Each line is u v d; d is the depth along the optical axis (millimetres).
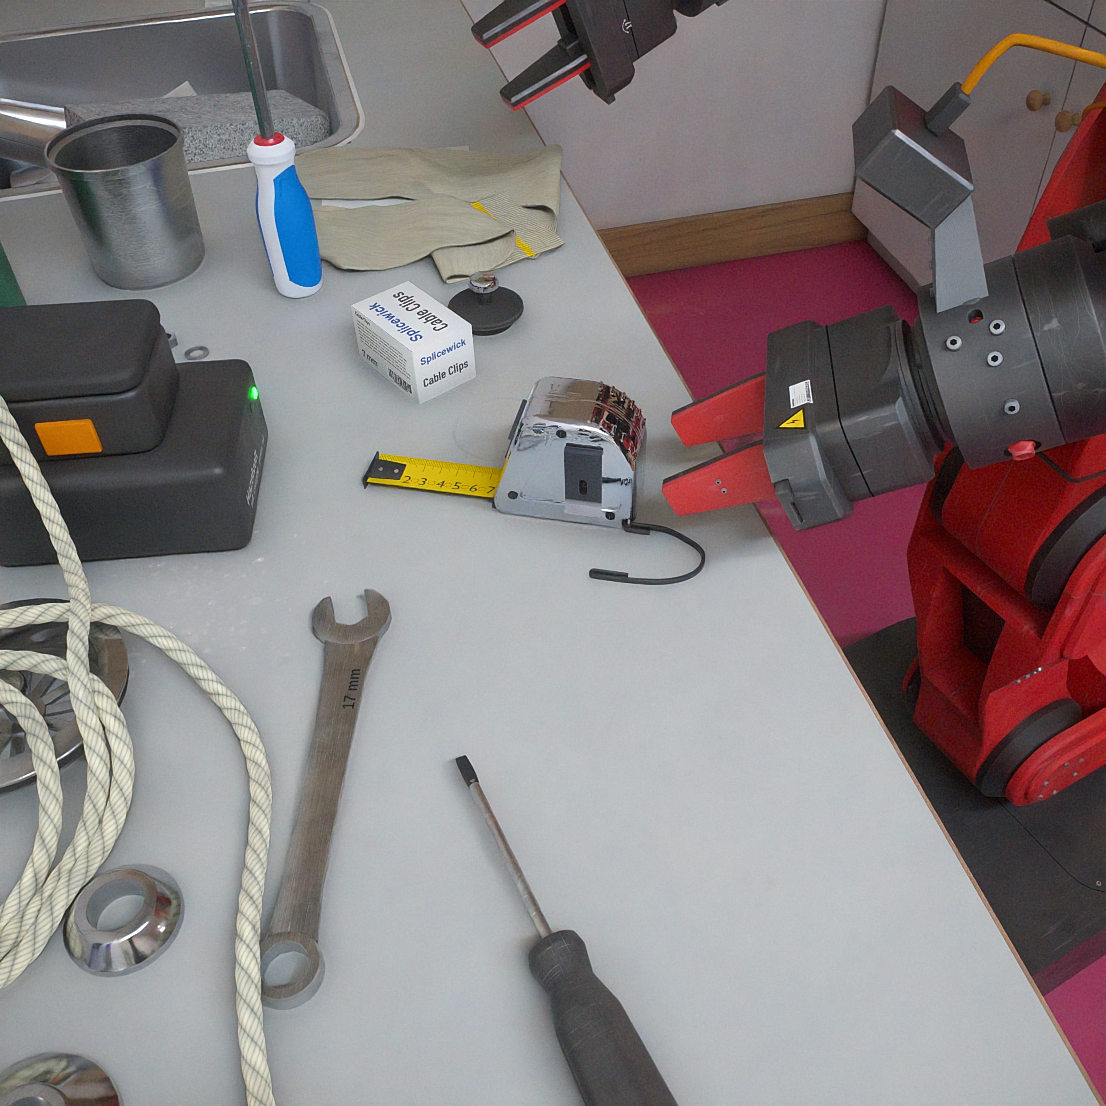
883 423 482
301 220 743
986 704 1091
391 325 686
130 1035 417
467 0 2002
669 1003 421
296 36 1230
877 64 2267
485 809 472
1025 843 1264
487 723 517
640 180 2339
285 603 575
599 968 432
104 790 477
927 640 1151
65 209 890
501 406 690
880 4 2208
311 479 644
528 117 996
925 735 1373
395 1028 417
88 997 428
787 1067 403
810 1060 405
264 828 470
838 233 2541
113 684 507
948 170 420
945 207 430
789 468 494
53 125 1192
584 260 813
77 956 433
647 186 2353
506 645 551
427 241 816
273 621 566
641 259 2453
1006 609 1008
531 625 560
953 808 1299
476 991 426
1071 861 1246
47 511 546
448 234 816
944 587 1094
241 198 895
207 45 1223
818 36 2221
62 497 559
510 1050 410
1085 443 856
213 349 742
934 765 1342
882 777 491
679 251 2464
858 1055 406
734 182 2401
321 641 553
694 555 593
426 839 474
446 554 598
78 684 485
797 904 449
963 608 1144
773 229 2488
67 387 532
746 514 615
